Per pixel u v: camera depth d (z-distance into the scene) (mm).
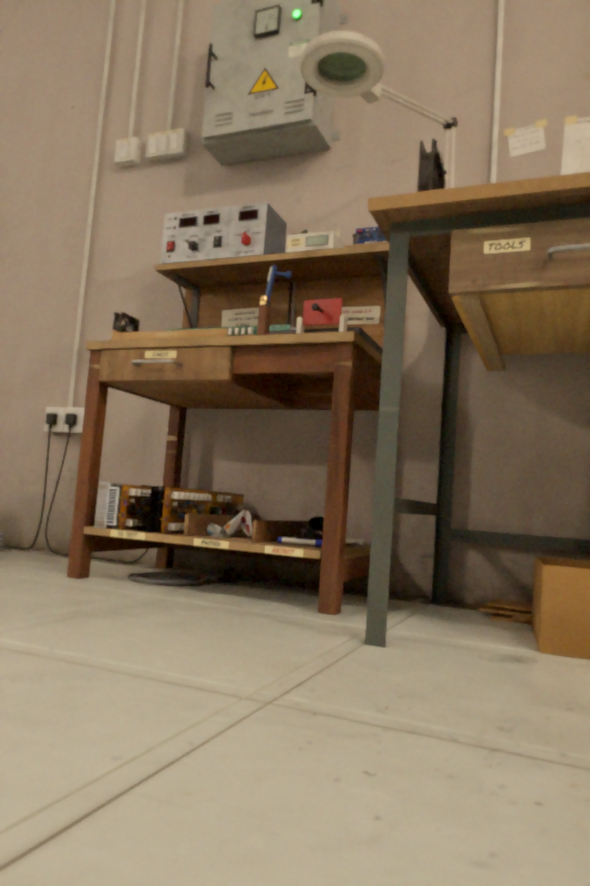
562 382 1704
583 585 1147
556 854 461
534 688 912
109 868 404
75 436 2307
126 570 1918
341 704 774
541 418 1714
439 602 1712
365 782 559
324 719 715
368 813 502
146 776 539
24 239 2513
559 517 1670
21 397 2426
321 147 2037
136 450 2199
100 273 2347
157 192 2289
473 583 1732
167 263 2005
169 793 511
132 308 2274
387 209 1129
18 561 1945
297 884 402
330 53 1341
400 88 1977
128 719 670
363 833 471
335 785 548
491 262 1089
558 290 1097
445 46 1936
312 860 430
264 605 1462
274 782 545
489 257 1091
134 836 444
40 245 2477
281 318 2016
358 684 867
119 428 2237
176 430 2072
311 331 1545
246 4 2043
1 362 2486
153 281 2252
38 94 2573
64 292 2403
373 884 408
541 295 1128
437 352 1840
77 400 2322
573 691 911
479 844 467
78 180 2440
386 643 1145
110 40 2439
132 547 1885
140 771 548
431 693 849
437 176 1210
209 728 661
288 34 1970
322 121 1964
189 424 2130
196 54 2292
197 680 830
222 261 1909
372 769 587
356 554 1557
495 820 506
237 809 493
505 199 1072
